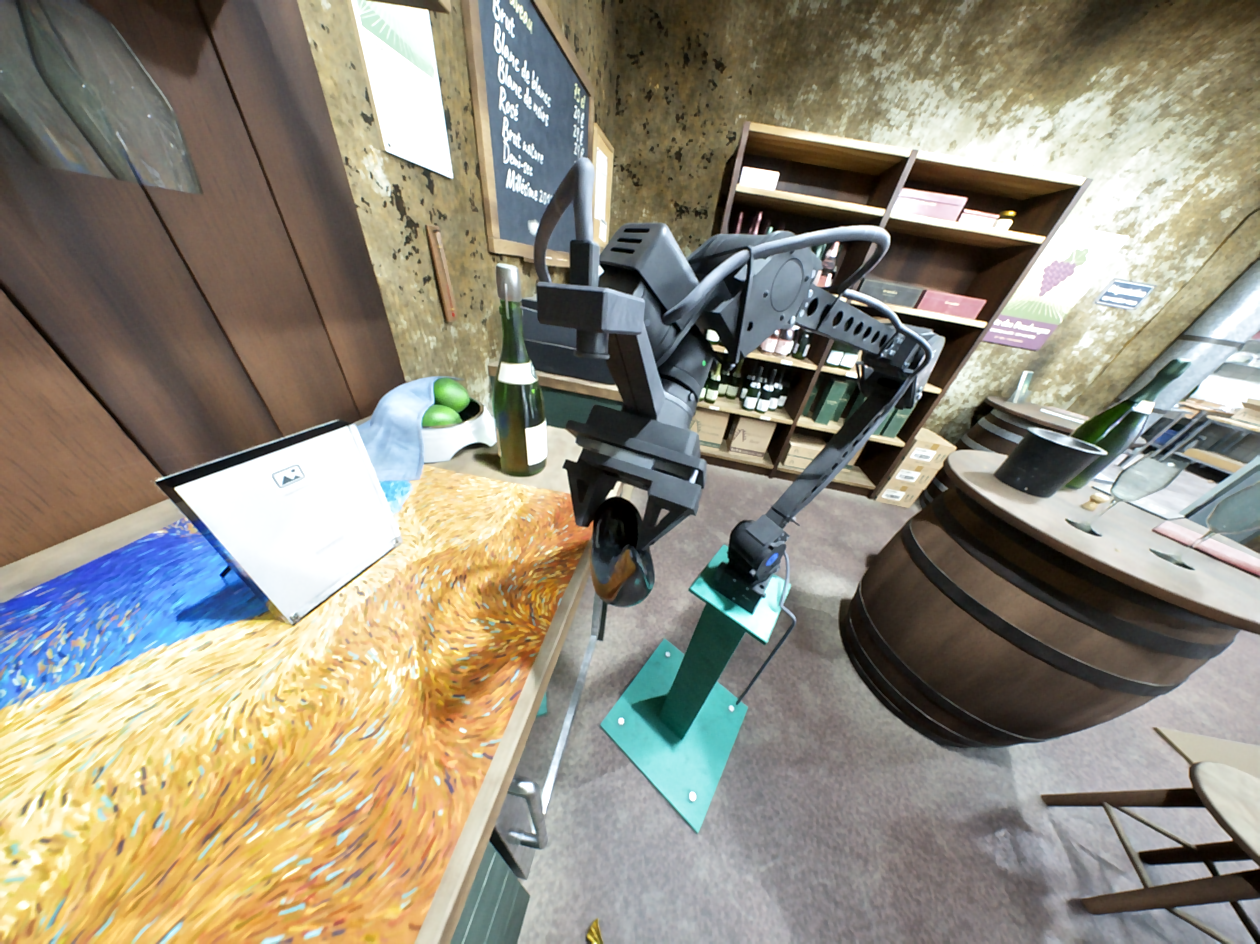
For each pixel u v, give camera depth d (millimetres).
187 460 445
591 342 140
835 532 2096
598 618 1064
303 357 556
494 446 668
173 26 366
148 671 276
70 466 358
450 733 272
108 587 327
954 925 796
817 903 792
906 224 1710
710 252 239
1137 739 1258
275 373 522
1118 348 2076
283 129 473
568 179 127
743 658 1287
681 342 231
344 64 542
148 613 313
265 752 246
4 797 211
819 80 1592
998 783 1063
